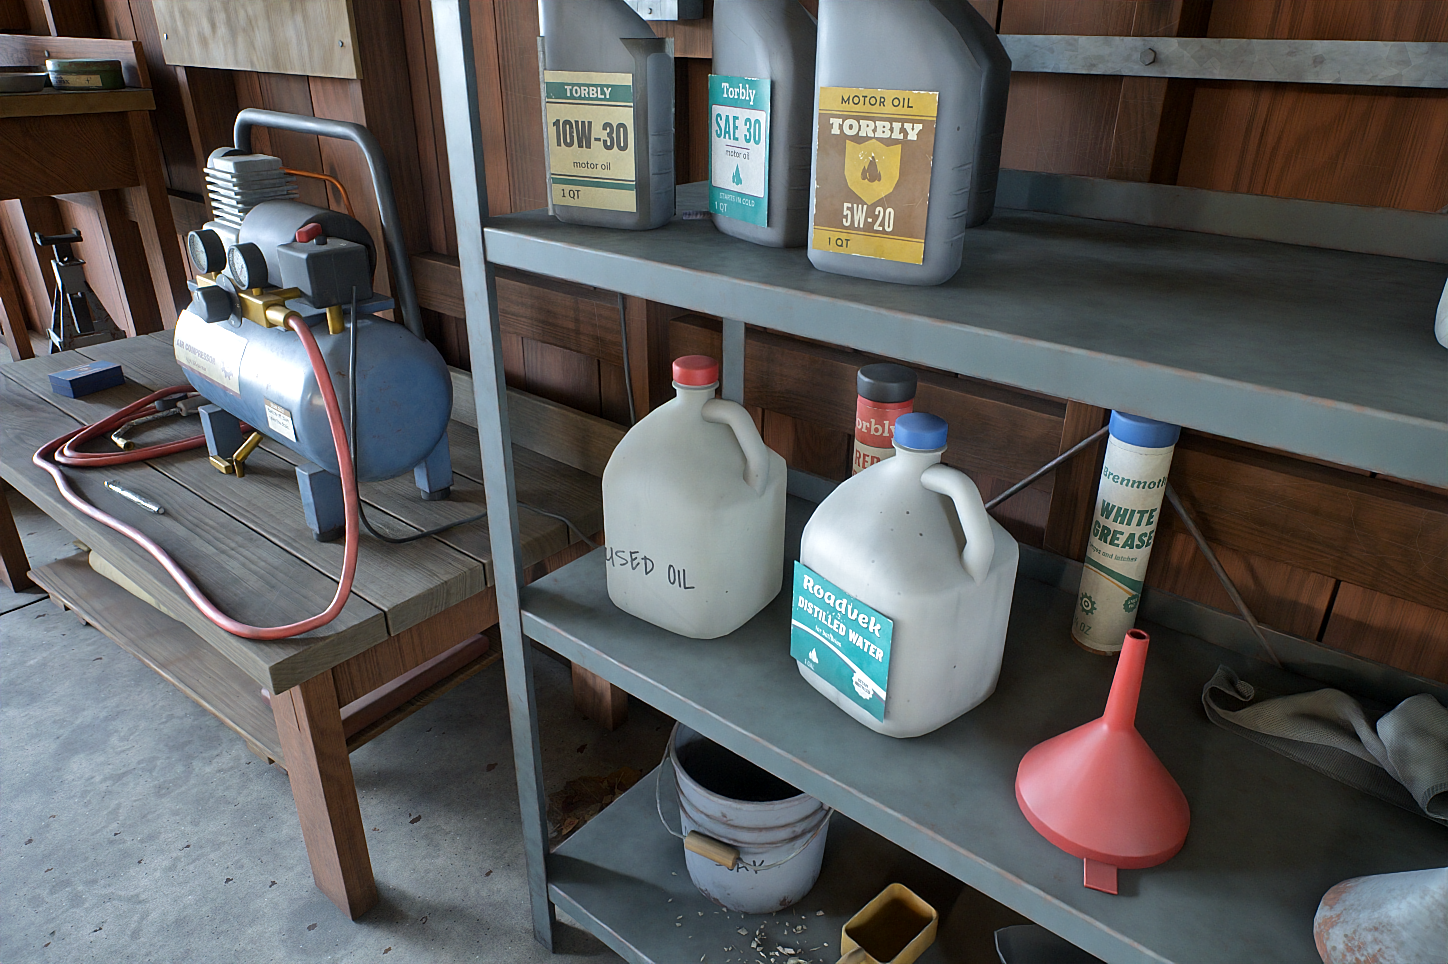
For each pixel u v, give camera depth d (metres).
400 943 1.175
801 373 1.195
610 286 0.720
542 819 1.127
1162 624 0.942
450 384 1.255
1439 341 0.513
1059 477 0.973
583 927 1.199
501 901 1.233
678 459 0.870
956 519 0.777
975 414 1.060
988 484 1.130
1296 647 0.868
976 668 0.796
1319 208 0.747
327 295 1.098
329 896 1.228
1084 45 0.823
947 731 0.797
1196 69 0.776
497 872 1.275
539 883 1.124
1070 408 0.941
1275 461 0.903
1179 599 0.923
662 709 0.857
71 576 1.762
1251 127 0.848
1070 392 0.520
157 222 2.025
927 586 0.728
